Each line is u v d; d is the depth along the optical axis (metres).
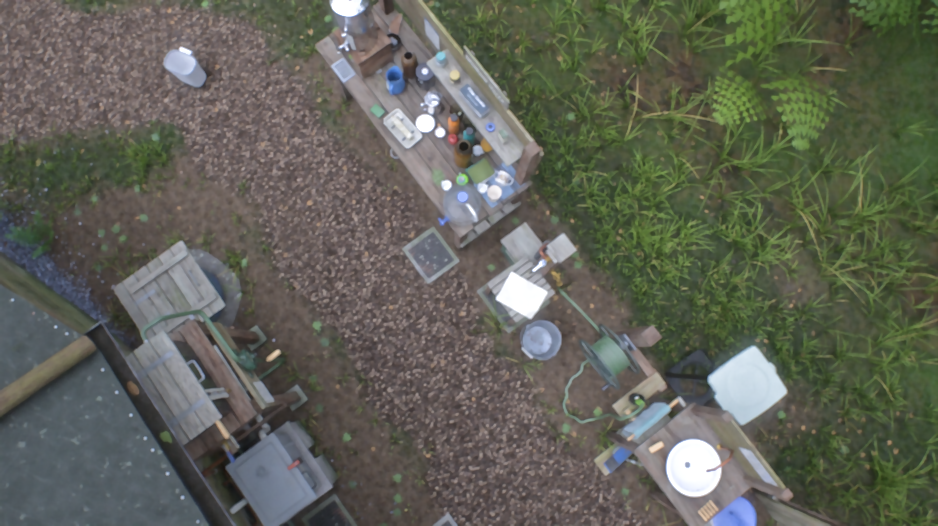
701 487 3.798
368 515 4.543
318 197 4.916
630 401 4.039
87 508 2.575
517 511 4.554
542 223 4.895
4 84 5.051
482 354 4.732
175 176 4.912
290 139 4.988
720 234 4.891
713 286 4.803
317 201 4.911
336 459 4.605
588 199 4.928
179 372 3.225
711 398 4.682
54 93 5.040
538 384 4.699
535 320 4.775
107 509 2.602
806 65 4.998
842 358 4.711
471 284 4.815
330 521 4.532
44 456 2.597
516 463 4.609
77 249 4.838
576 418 4.647
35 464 2.572
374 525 4.533
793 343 4.760
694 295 4.798
